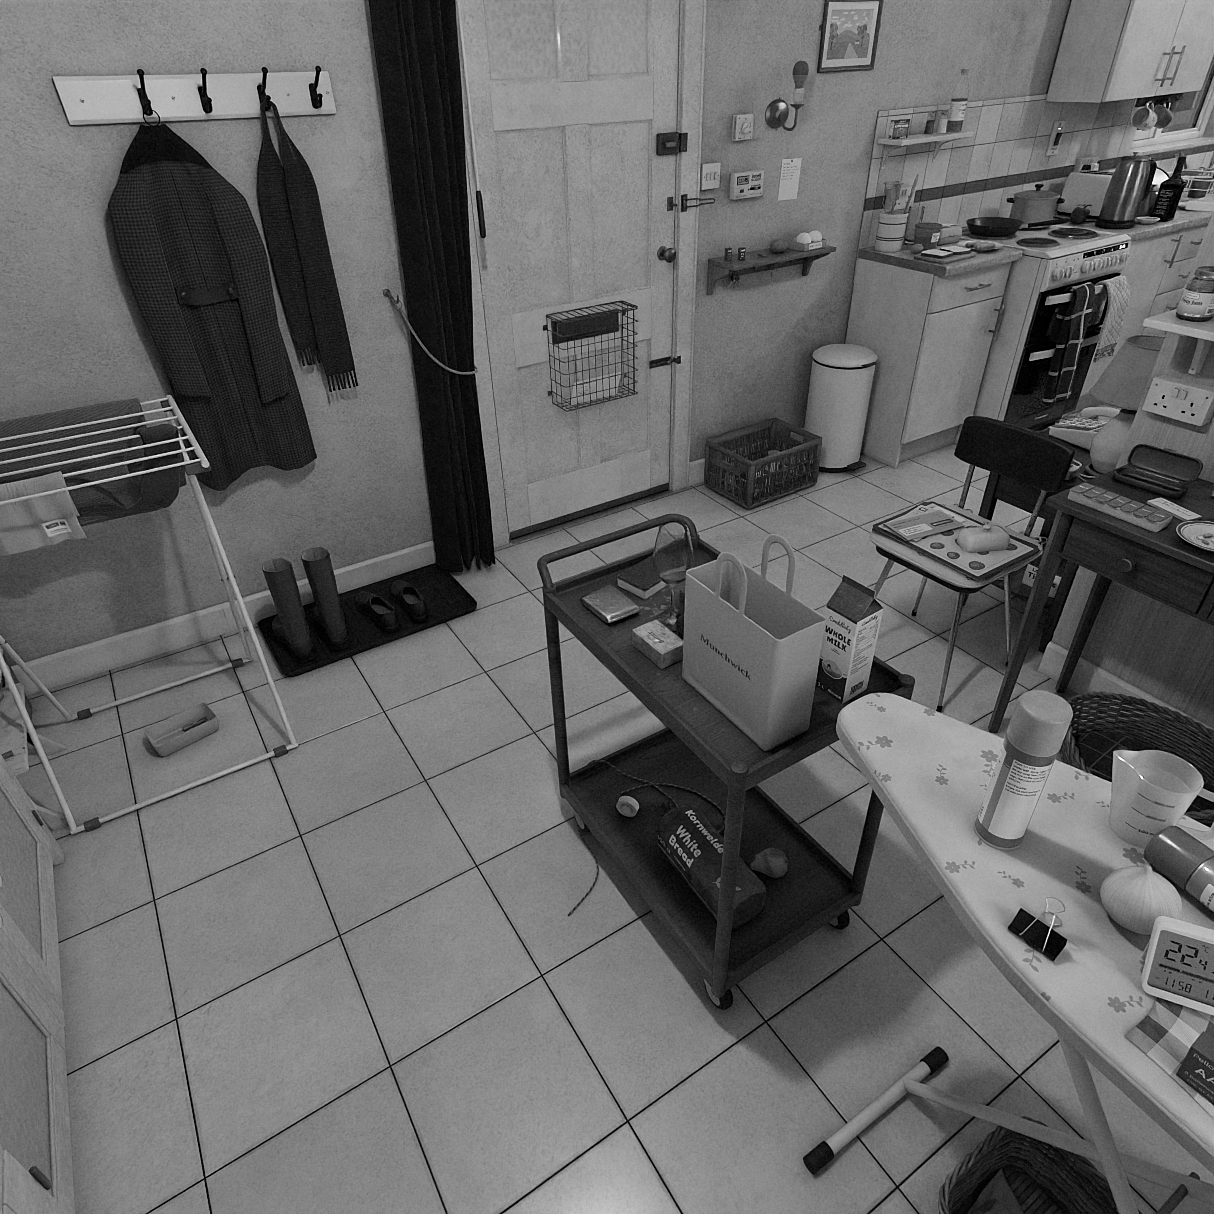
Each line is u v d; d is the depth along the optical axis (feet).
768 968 6.033
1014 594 9.128
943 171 12.406
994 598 9.933
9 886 5.584
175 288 7.579
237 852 7.019
